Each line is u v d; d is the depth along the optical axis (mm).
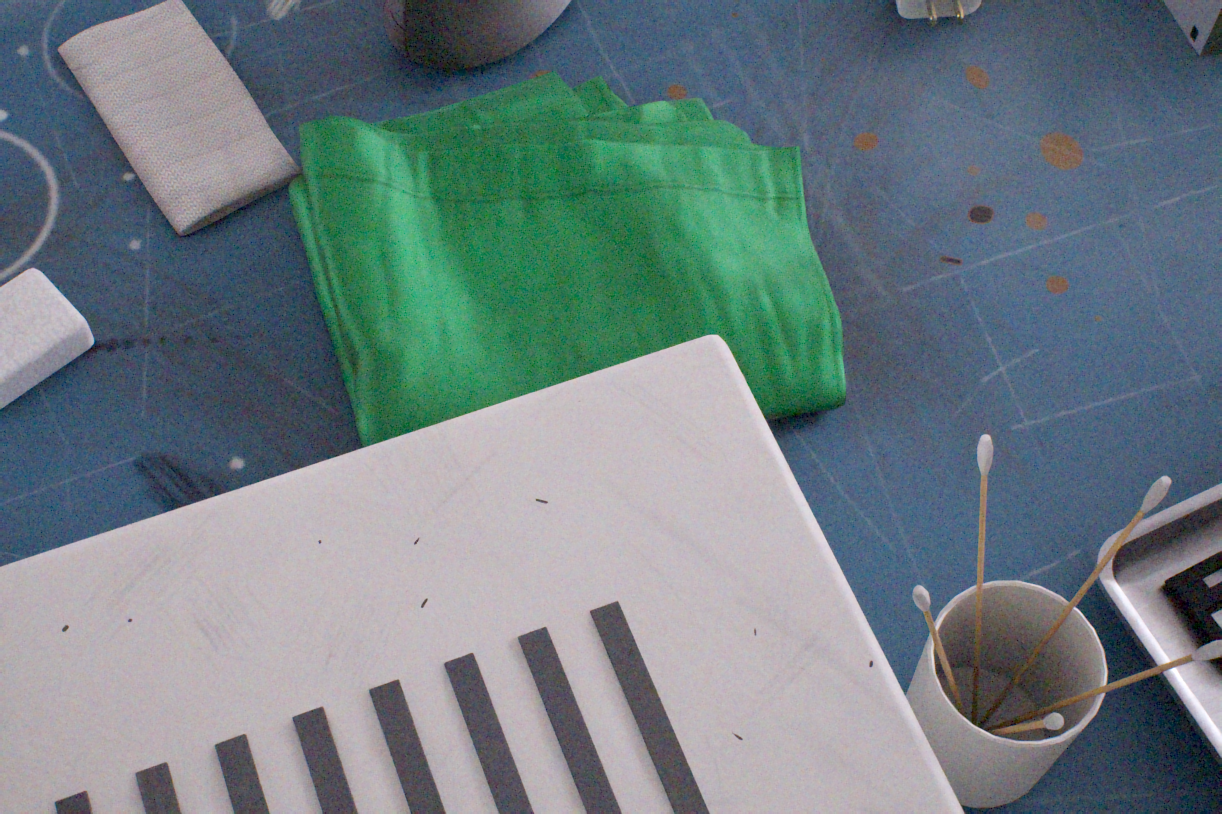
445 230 731
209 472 691
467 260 724
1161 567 671
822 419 707
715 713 433
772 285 715
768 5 821
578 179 744
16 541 675
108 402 707
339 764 424
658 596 449
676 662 440
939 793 424
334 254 708
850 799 423
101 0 818
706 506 463
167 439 699
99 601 447
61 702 433
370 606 447
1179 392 716
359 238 713
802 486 692
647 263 718
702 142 767
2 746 427
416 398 679
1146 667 654
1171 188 769
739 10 820
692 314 702
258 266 742
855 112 789
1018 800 628
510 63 801
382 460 468
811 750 429
